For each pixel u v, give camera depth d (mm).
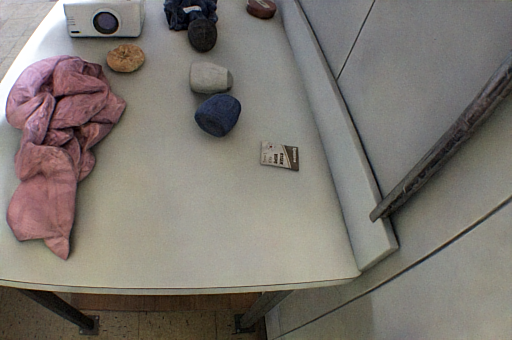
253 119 655
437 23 351
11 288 1035
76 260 409
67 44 690
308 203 556
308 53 735
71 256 410
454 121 310
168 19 796
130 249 439
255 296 1056
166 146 566
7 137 498
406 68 419
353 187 523
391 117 457
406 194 392
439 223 354
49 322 1009
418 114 397
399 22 429
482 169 293
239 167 572
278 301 803
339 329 579
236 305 1023
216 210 510
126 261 427
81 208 458
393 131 452
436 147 333
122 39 740
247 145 608
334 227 537
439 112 358
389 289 441
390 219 453
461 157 323
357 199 509
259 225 510
